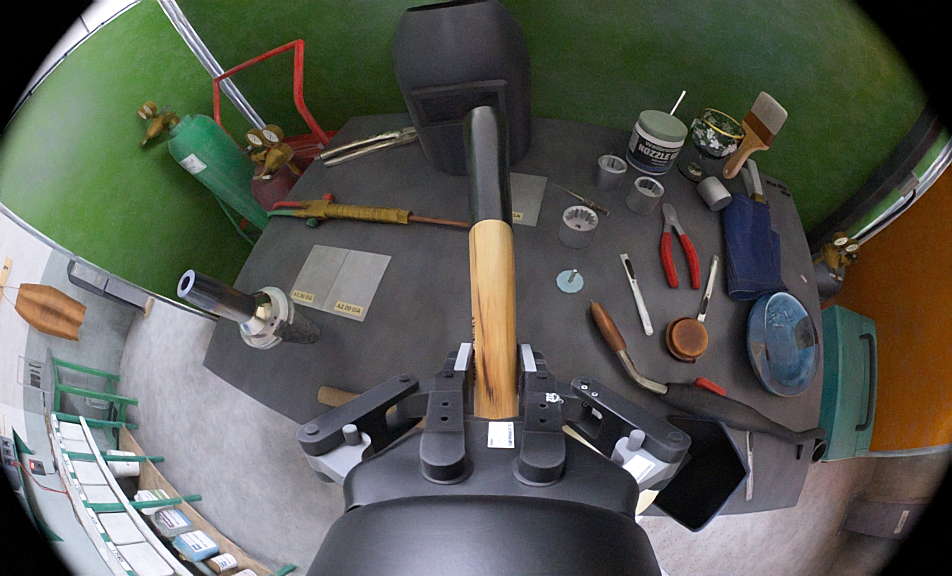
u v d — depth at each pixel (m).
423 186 0.502
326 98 0.782
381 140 0.566
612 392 0.110
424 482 0.069
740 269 0.353
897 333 0.296
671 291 0.378
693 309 0.364
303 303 0.442
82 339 1.131
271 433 1.232
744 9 0.184
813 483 0.704
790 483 0.228
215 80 0.535
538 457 0.069
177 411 1.331
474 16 0.233
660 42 0.384
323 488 1.107
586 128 0.522
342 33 0.513
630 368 0.325
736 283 0.347
